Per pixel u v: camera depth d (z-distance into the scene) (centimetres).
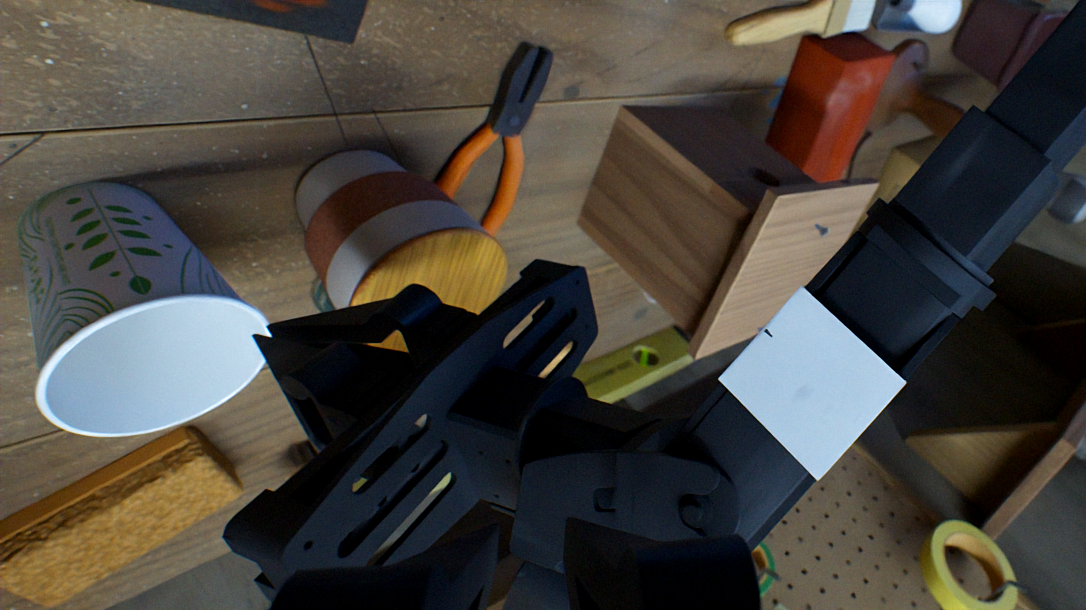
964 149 18.7
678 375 90.6
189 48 33.1
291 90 37.6
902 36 88.6
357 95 40.5
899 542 77.5
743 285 52.2
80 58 30.4
